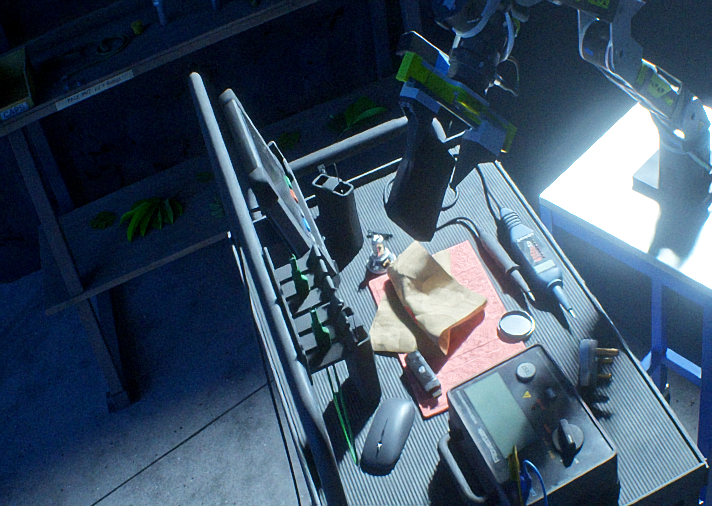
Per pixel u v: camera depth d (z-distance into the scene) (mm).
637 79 1487
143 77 2804
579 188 1777
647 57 3514
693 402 2436
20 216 2946
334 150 1896
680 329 2611
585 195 1760
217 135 1445
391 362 1529
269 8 2388
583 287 1544
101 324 3049
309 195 2699
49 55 2514
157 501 2596
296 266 1188
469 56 1262
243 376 2849
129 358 3004
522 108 3452
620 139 1848
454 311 1530
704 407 1689
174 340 3016
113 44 2464
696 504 1310
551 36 3737
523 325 1517
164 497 2601
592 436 1266
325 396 1510
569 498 1237
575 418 1292
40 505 2667
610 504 1269
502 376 1370
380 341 1553
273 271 1205
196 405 2809
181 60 2816
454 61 1280
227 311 3055
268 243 1553
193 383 2872
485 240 1645
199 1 2519
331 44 2976
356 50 3024
